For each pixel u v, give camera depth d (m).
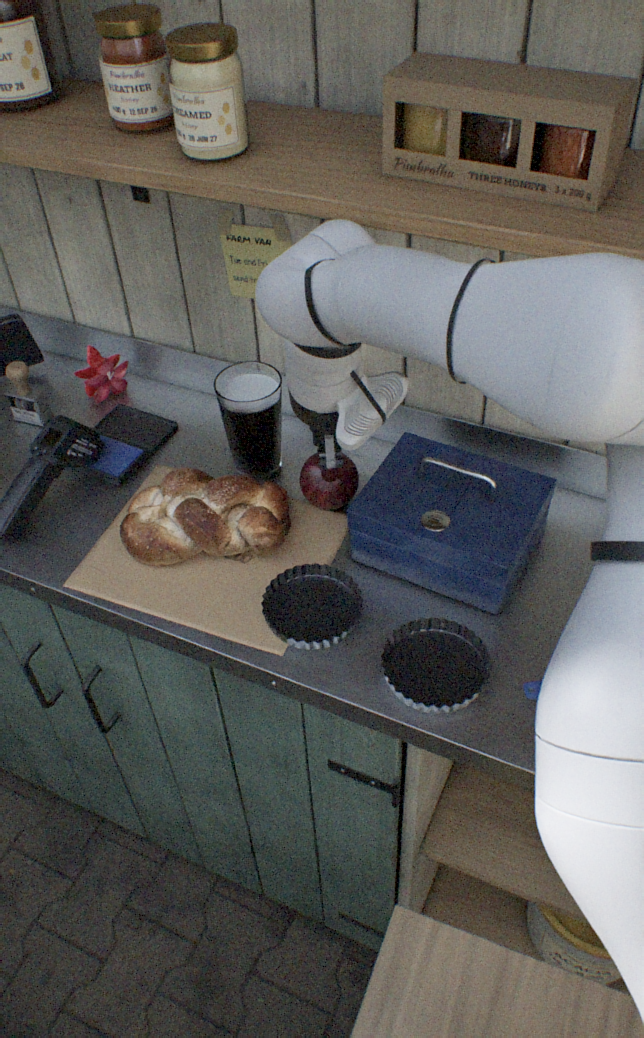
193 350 1.303
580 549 1.072
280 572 1.074
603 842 0.401
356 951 1.583
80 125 0.954
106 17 0.860
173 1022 1.516
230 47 0.798
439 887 1.537
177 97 0.824
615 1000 0.746
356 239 0.667
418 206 0.773
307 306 0.634
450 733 0.904
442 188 0.795
